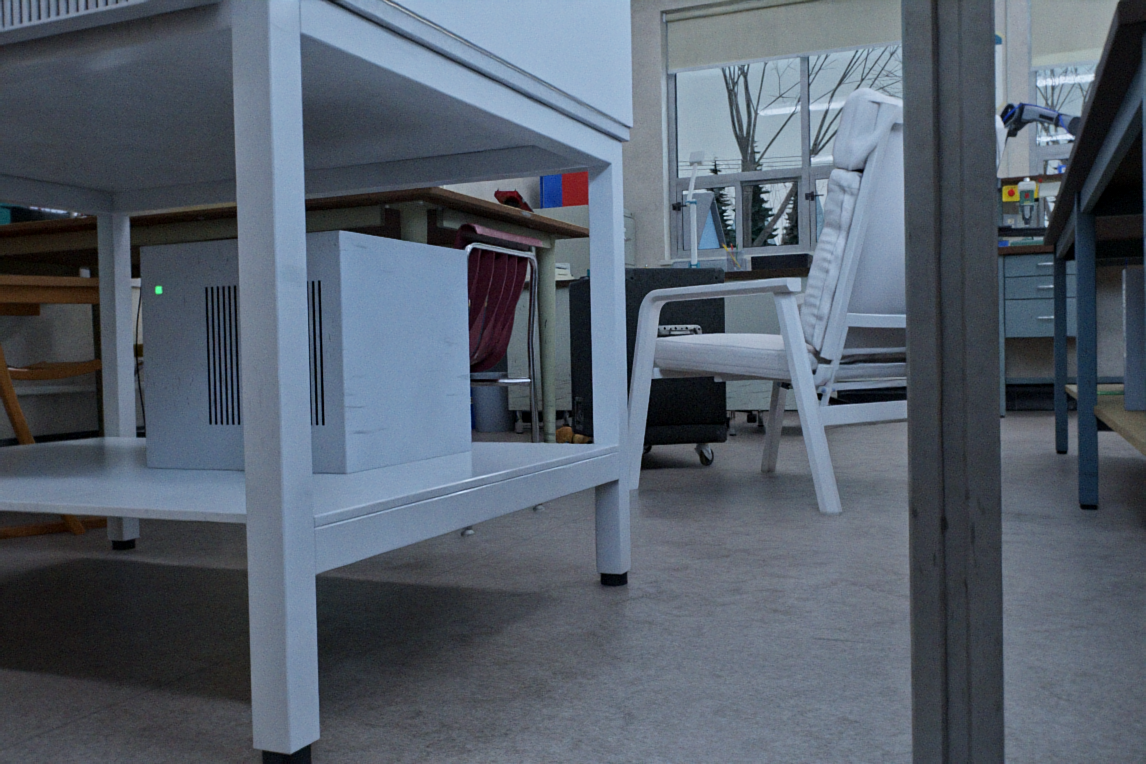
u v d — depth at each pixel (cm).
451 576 186.2
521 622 152.9
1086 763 96.9
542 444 177.5
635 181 705.6
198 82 134.2
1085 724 106.9
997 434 39.3
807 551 201.9
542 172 179.7
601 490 175.7
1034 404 615.9
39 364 288.0
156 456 151.2
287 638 97.8
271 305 97.2
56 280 238.2
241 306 98.6
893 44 648.4
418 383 154.1
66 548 223.8
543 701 117.7
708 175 699.9
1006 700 114.6
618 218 175.2
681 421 347.6
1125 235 345.5
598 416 175.5
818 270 249.0
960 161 39.5
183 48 104.5
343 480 130.9
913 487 40.4
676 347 287.1
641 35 700.9
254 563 98.9
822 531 223.7
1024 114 344.7
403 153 183.5
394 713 114.8
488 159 182.4
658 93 697.7
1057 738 103.3
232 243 144.4
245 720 113.7
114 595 177.0
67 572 197.7
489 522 246.0
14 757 104.4
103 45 104.6
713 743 103.9
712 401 350.3
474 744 105.1
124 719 114.9
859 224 241.9
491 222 251.6
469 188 628.4
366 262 142.6
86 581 189.0
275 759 98.7
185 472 144.9
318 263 138.8
